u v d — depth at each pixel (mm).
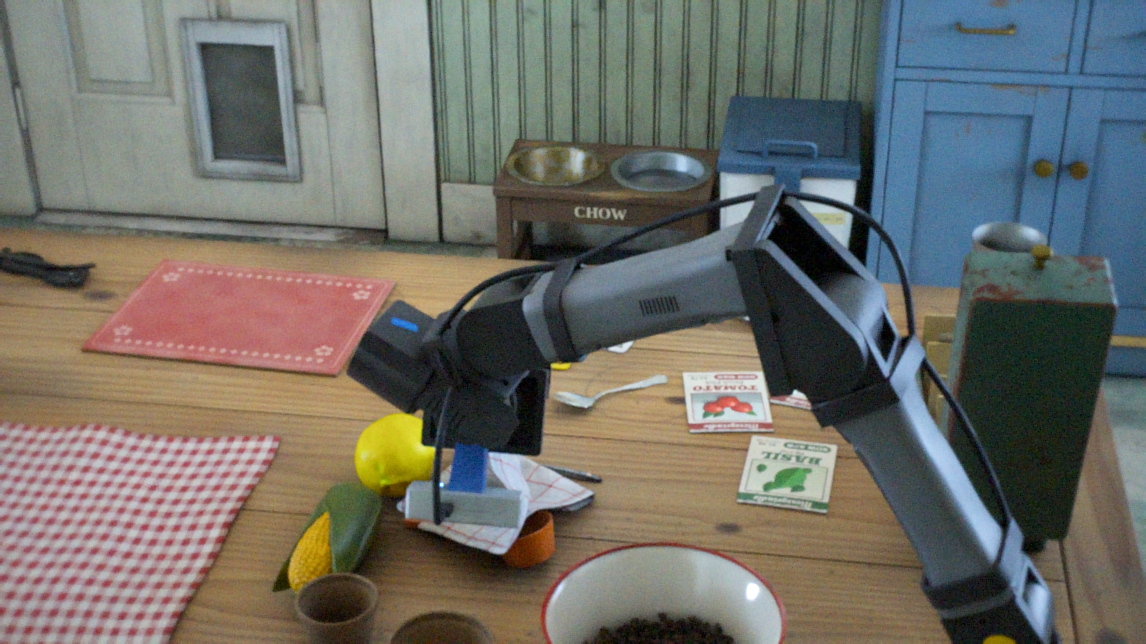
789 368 1140
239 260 2005
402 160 3631
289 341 1823
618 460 1624
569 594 1340
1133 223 3020
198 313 1880
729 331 1842
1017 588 1191
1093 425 1669
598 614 1367
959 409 1200
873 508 1550
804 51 3381
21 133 3764
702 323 1175
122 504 1563
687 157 3428
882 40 3117
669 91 3469
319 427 1681
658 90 3472
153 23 3606
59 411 1713
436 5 3466
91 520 1542
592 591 1360
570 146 3480
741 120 3229
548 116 3538
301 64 3588
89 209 3841
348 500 1467
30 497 1579
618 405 1711
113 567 1483
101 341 1828
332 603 1385
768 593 1323
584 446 1646
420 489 1307
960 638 1213
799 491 1571
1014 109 2944
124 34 3619
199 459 1631
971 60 2911
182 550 1504
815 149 3061
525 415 1393
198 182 3761
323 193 3724
